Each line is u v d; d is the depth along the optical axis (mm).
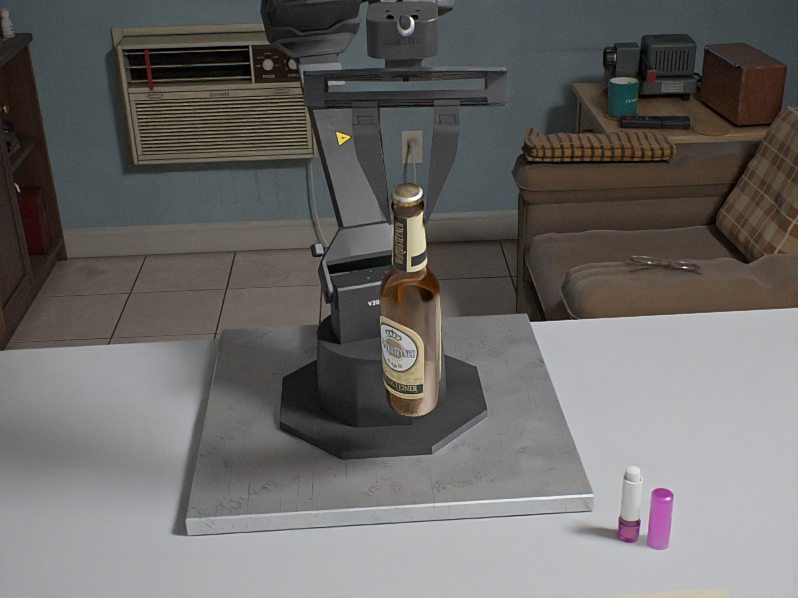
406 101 797
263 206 3742
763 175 2423
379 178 803
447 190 3745
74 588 883
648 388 1139
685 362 1186
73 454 1058
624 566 888
